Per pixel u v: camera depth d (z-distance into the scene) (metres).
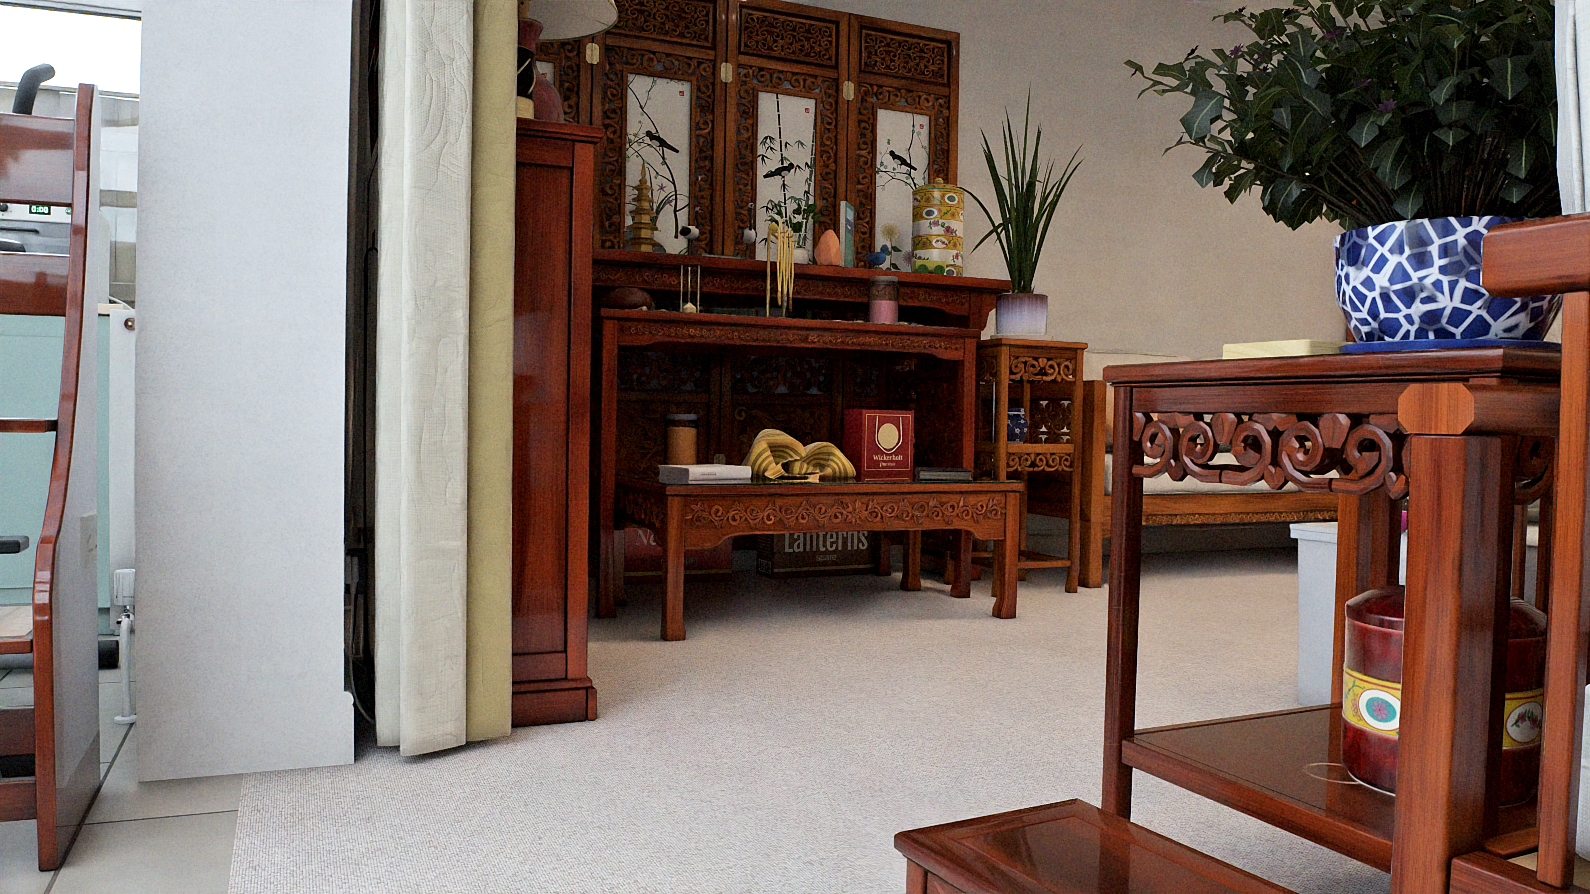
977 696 2.350
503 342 1.907
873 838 1.538
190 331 1.696
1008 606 3.284
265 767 1.758
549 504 2.085
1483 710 0.710
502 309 1.905
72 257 1.535
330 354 1.779
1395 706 1.118
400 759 1.841
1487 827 0.917
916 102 4.433
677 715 2.159
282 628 1.763
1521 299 1.093
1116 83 4.883
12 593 2.647
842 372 4.333
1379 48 1.120
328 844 1.467
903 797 1.710
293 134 1.745
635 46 3.965
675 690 2.357
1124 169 4.913
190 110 1.685
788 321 3.368
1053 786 1.770
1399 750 0.732
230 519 1.728
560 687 2.084
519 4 2.413
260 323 1.736
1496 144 1.303
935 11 4.508
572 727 2.060
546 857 1.447
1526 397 0.710
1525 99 1.001
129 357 2.070
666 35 4.013
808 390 4.286
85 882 1.315
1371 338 1.192
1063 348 3.748
